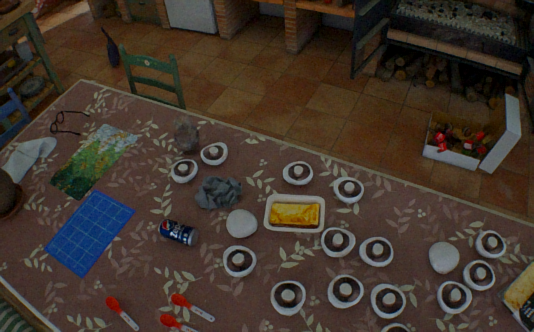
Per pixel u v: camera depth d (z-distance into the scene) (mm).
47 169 1435
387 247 1084
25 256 1159
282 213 1206
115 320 1007
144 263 1134
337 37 3335
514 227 1109
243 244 1163
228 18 3276
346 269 1083
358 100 2726
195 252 1153
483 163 2146
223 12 3196
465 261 1058
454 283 982
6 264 1133
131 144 1495
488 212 1157
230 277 1090
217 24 3425
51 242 1193
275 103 2758
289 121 2620
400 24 2518
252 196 1285
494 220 1136
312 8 2767
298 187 1297
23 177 1415
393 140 2438
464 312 953
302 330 970
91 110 1671
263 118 2657
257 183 1320
